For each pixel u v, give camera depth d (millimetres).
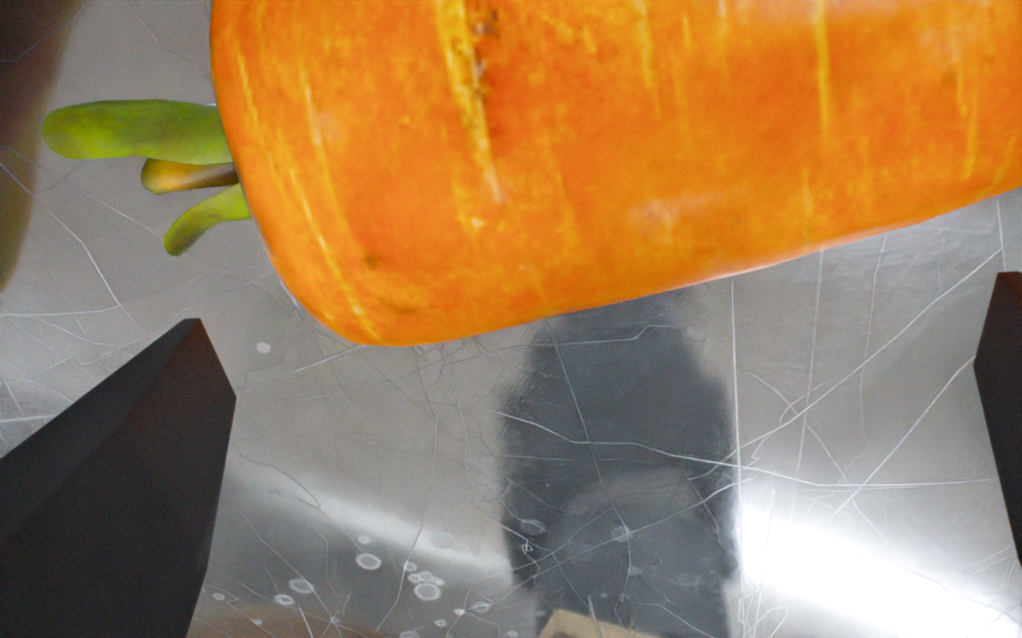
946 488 194
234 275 176
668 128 91
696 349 178
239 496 212
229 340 186
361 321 110
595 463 198
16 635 60
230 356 188
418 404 192
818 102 91
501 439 196
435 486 205
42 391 197
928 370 177
